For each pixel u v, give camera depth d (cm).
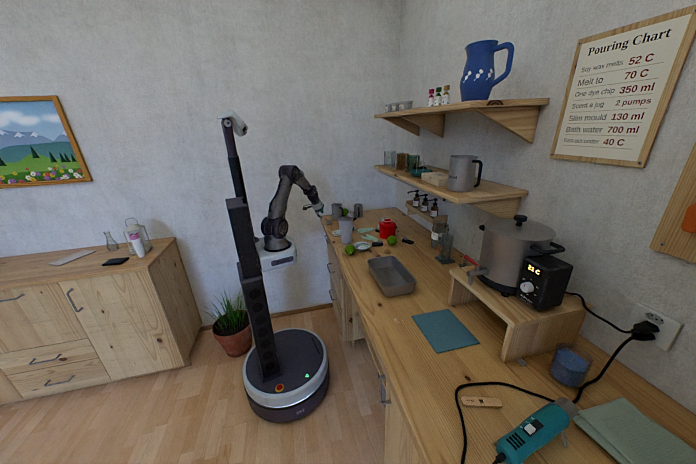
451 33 123.1
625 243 68.1
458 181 94.6
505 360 73.3
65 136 151.2
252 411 153.8
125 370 168.3
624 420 56.9
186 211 181.9
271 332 137.0
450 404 63.8
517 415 60.8
